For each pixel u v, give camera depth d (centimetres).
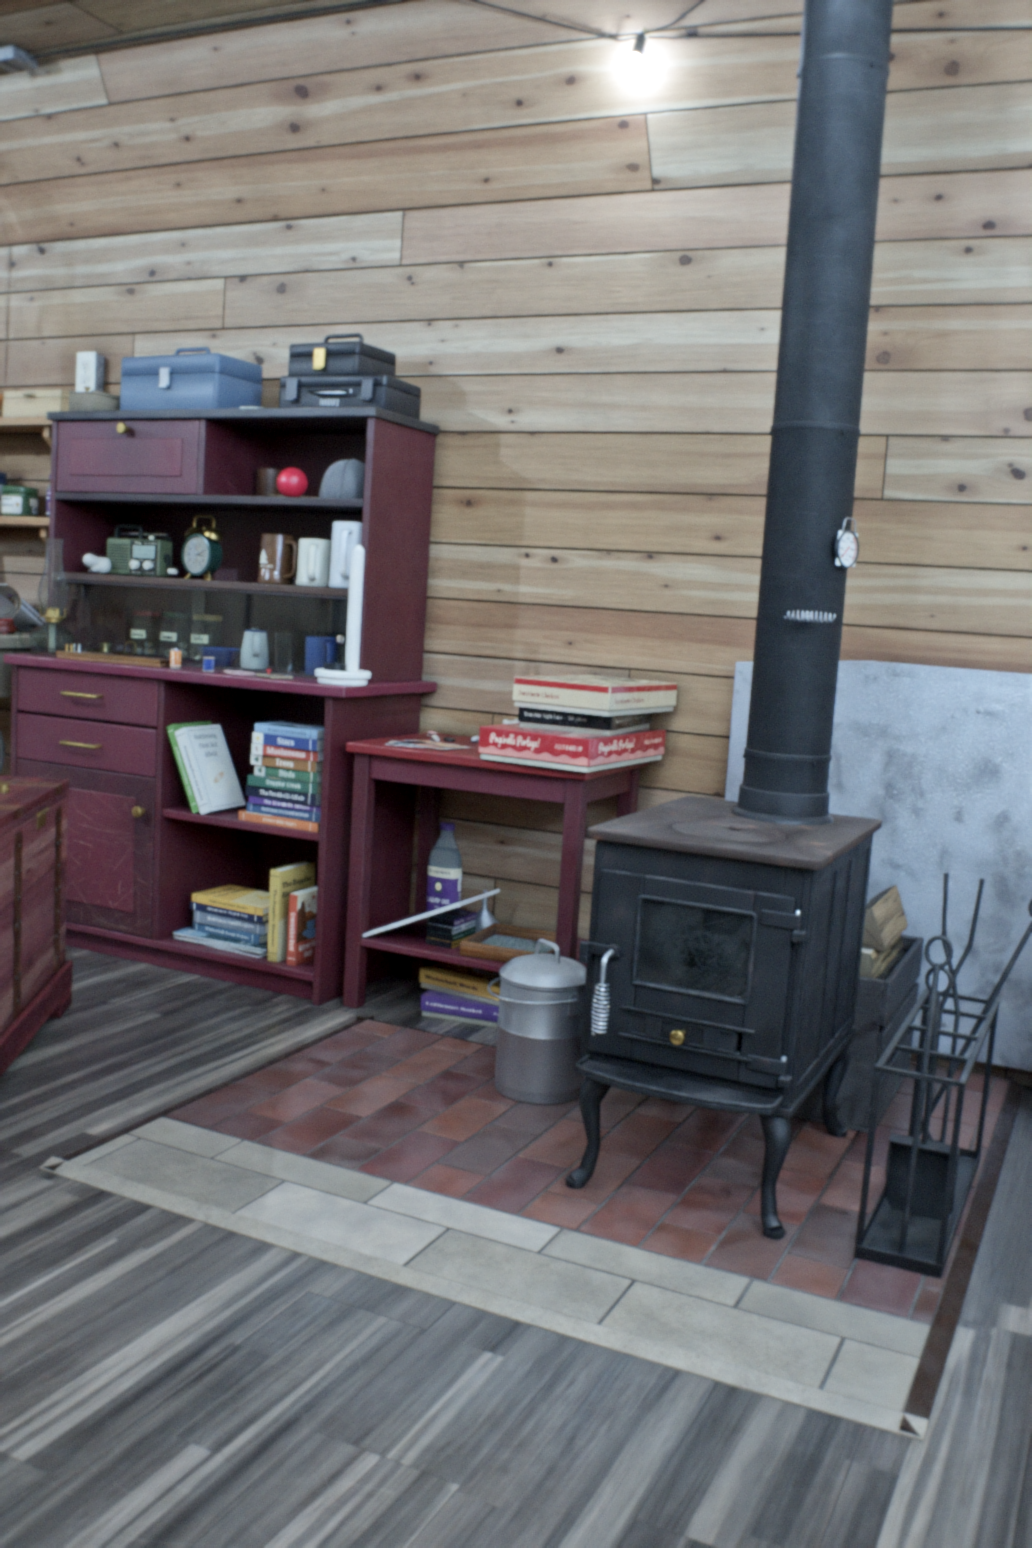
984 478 280.2
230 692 349.9
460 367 330.1
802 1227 212.1
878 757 291.0
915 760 287.7
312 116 328.5
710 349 302.8
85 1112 241.9
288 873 322.4
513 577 329.0
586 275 313.8
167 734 329.0
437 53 307.2
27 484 394.1
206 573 349.2
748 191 295.9
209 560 345.5
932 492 285.0
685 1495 145.9
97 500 347.2
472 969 319.9
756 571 303.0
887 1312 186.6
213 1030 292.1
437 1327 177.8
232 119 337.7
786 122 284.9
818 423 224.4
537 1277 190.8
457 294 328.6
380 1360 169.0
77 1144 227.9
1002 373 276.7
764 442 299.6
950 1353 178.4
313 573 318.6
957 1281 197.2
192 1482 142.6
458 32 302.5
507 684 332.5
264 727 317.7
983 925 284.7
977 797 282.8
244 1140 232.3
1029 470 276.2
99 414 340.5
